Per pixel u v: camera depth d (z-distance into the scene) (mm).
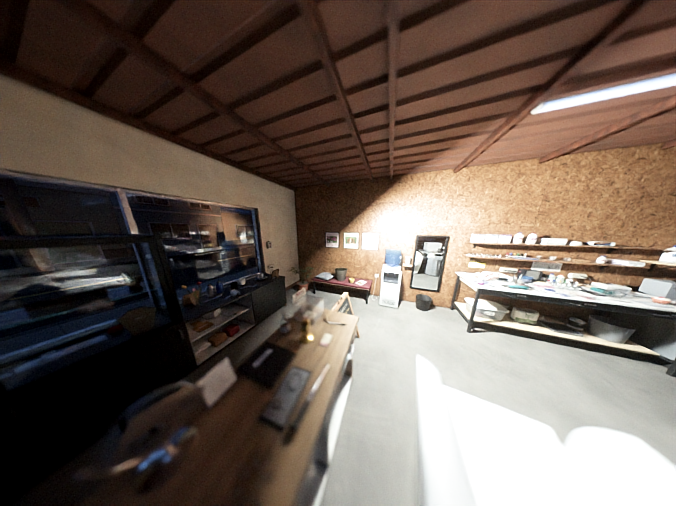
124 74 775
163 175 1270
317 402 540
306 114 1041
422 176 2110
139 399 984
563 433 911
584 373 1292
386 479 742
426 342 1638
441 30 598
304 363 696
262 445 432
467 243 2078
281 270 2795
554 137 1291
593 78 786
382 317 2097
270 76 782
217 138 1353
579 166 1570
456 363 1383
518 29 604
